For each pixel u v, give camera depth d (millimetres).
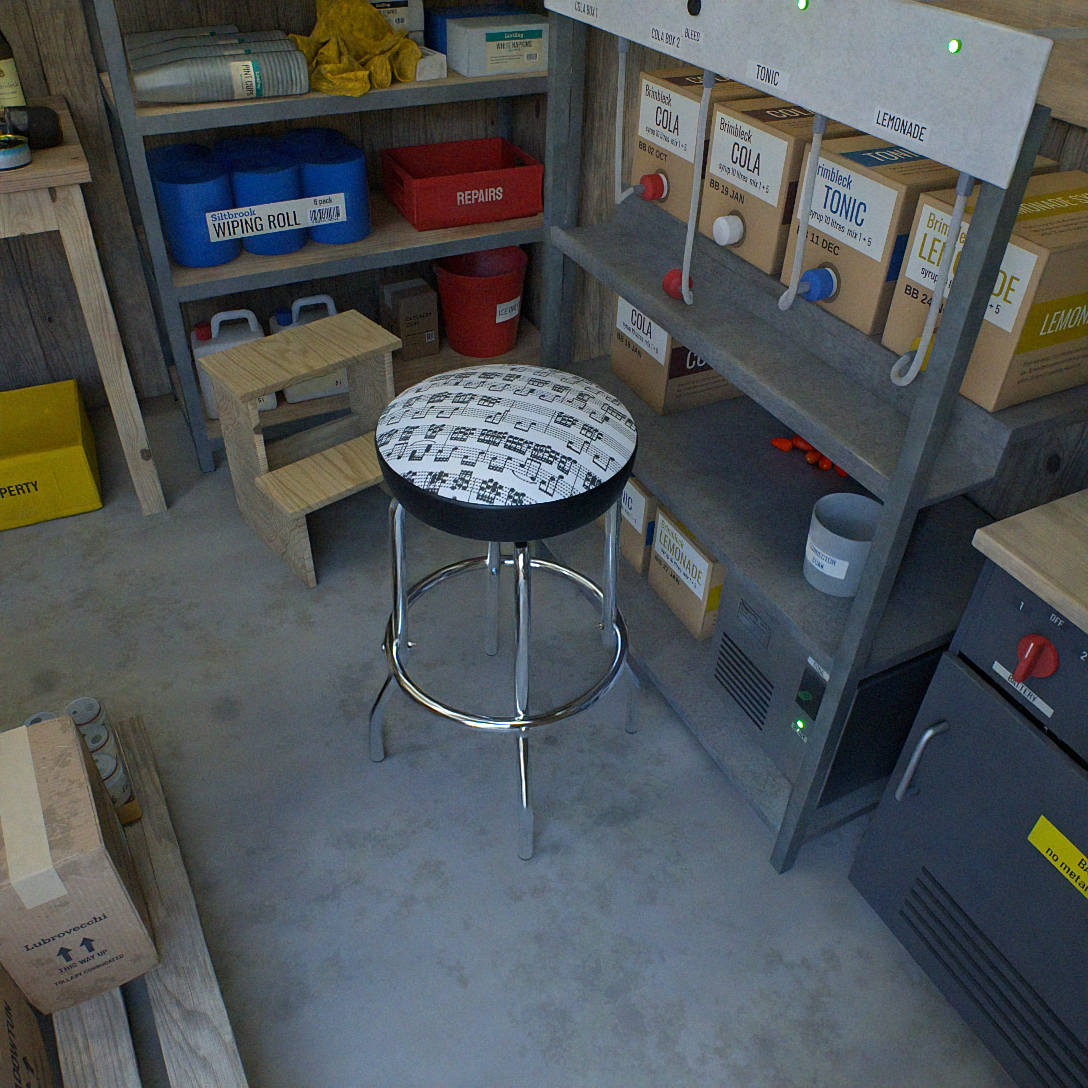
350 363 2065
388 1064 1346
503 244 2489
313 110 2073
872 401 1301
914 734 1287
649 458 1693
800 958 1489
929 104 908
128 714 1837
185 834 1632
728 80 1574
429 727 1837
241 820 1659
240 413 2019
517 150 2592
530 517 1230
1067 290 1073
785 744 1625
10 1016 1114
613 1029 1395
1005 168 853
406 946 1488
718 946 1502
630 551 2080
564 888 1576
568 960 1478
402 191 2466
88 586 2122
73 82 2214
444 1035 1381
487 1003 1421
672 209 1637
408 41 2188
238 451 2133
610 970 1467
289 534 2089
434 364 2763
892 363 1266
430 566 2211
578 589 2164
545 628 2061
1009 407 1162
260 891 1553
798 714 1564
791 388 1322
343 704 1876
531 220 2543
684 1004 1427
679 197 1609
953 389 1013
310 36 2199
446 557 2239
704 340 1381
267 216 2232
